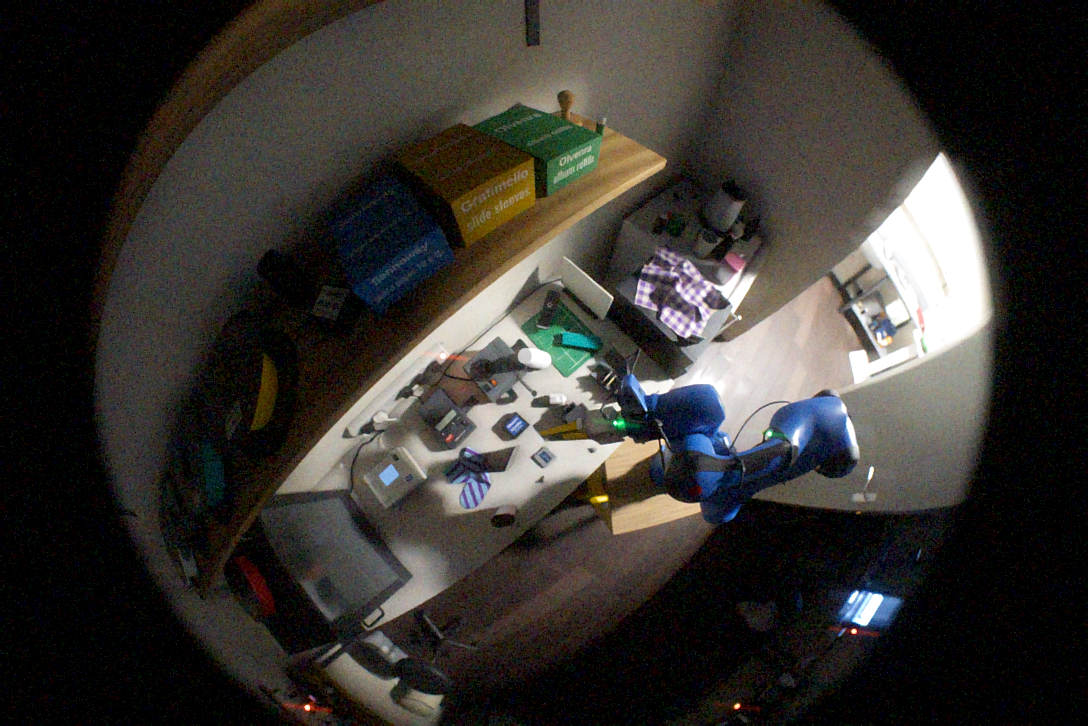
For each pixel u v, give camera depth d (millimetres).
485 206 283
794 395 1616
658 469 848
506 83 321
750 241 1032
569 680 981
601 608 1223
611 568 1322
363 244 253
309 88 140
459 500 792
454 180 258
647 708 748
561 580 1306
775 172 759
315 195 263
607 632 1148
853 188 466
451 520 770
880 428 587
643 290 858
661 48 383
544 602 1252
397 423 871
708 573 1249
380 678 729
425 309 292
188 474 156
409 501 786
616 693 886
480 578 1310
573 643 1124
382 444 847
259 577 257
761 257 1008
